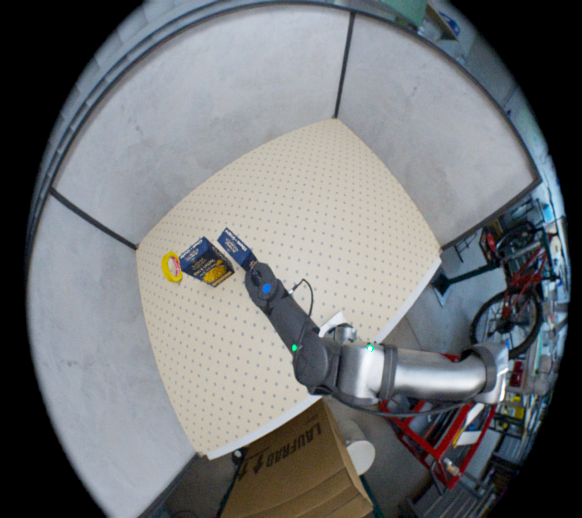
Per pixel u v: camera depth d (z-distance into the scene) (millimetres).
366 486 691
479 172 280
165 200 584
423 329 1286
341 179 674
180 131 413
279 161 697
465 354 139
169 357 496
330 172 683
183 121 392
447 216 505
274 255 589
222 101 431
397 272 579
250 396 479
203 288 560
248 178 674
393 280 571
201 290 559
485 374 81
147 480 162
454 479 292
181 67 234
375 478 946
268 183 665
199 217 631
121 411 224
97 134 154
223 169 693
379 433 1075
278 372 501
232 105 469
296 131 757
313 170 684
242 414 463
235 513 368
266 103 544
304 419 948
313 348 208
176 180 559
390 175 696
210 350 511
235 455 1016
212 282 516
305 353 213
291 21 261
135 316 469
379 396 150
